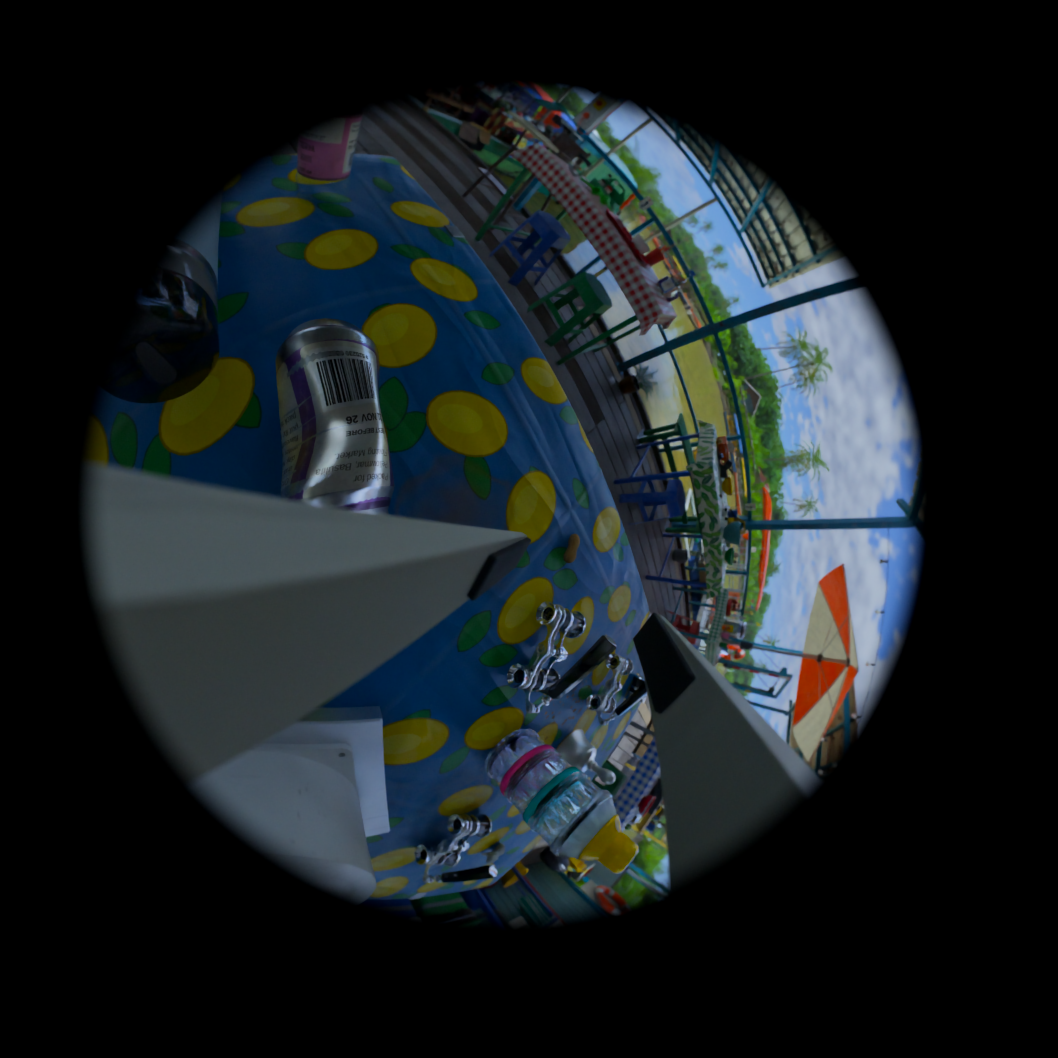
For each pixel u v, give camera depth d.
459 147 0.982
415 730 0.150
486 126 1.099
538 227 0.859
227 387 0.090
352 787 0.091
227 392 0.090
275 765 0.063
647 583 2.067
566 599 0.258
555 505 0.251
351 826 0.058
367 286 0.141
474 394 0.200
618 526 0.329
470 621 0.188
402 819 0.121
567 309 1.561
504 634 0.207
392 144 0.618
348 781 0.092
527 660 0.222
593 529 0.290
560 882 0.878
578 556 0.271
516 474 0.223
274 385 0.109
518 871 0.682
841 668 0.784
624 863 0.057
